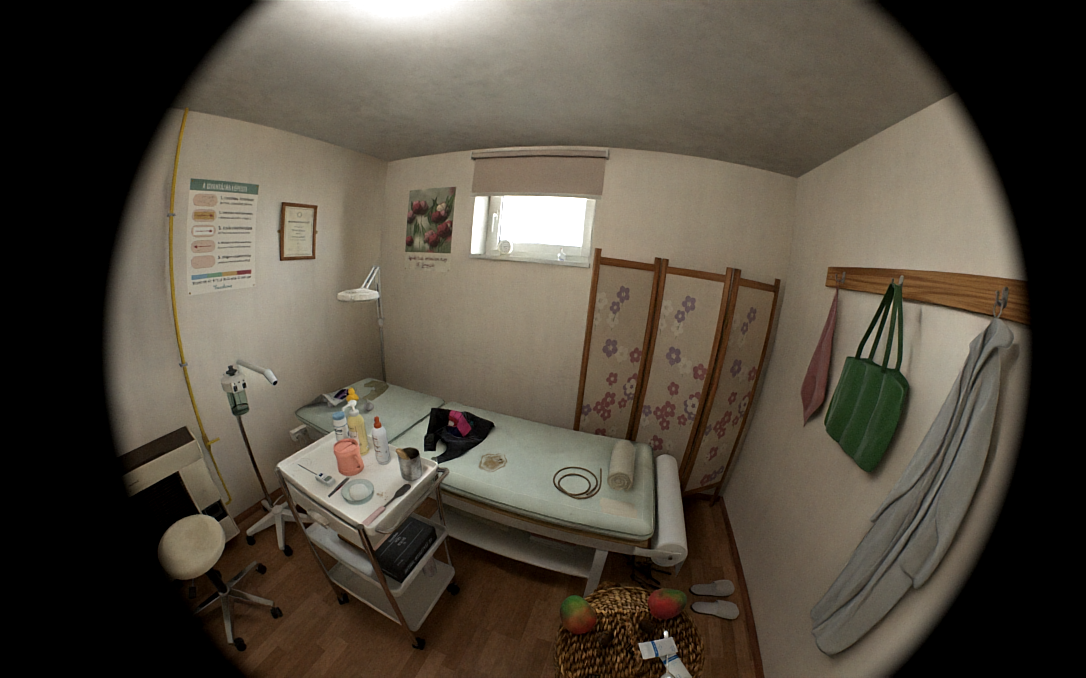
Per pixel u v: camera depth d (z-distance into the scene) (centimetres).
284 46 45.9
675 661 54.9
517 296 192.8
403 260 206.7
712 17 47.2
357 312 198.7
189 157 60.3
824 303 111.7
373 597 85.6
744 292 141.2
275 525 113.9
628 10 51.5
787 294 150.2
